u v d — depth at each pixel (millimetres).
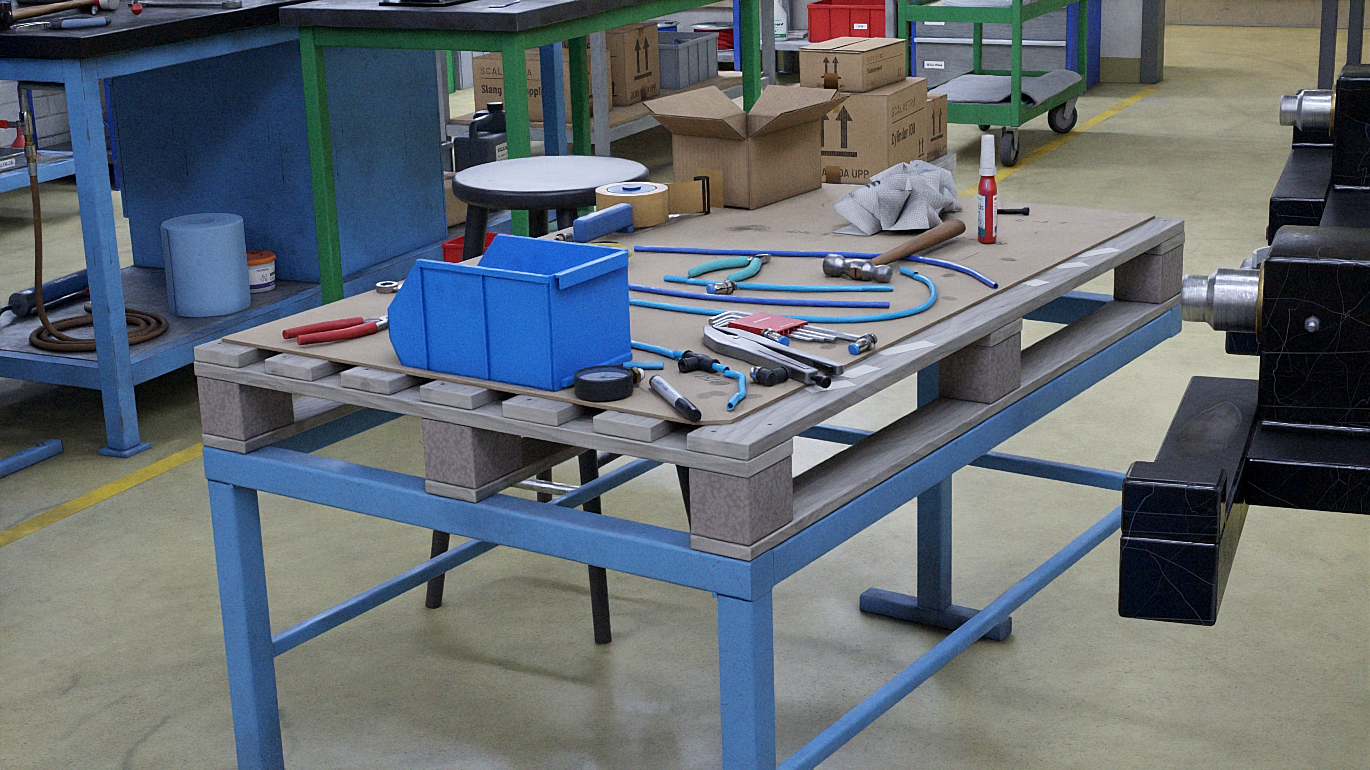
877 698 2407
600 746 3000
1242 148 7455
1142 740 2961
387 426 4543
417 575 2844
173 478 4245
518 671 3263
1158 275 2947
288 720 3119
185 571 3733
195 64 5049
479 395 2261
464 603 3543
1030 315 3128
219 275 4755
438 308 2298
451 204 5633
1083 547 2864
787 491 2130
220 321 4729
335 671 3287
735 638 2121
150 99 5143
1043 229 2935
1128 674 3177
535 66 7158
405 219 5346
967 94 7473
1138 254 2858
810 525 2184
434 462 2303
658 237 2969
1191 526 1076
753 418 2132
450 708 3140
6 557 3833
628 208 2975
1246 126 7900
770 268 2759
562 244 2353
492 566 3706
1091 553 3670
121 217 6913
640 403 2180
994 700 3104
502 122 5875
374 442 4434
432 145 5424
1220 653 3241
